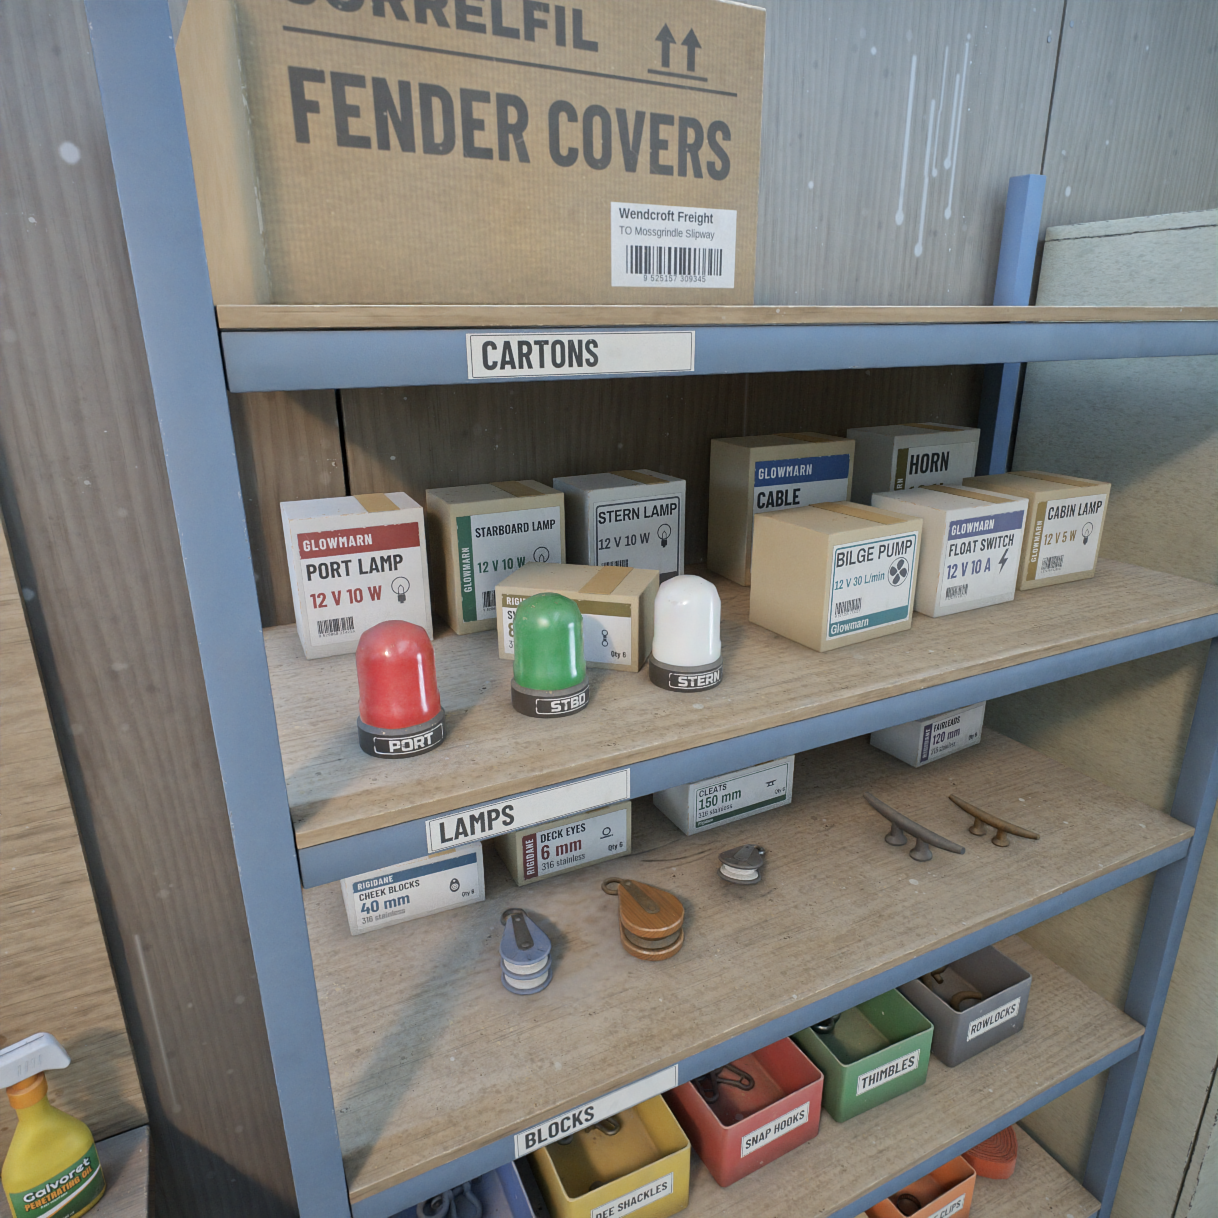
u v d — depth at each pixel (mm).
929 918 945
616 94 565
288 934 564
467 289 552
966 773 1246
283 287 499
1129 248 1174
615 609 777
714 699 736
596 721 697
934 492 987
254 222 499
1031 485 1024
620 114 571
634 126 578
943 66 1128
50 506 817
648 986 851
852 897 980
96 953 939
